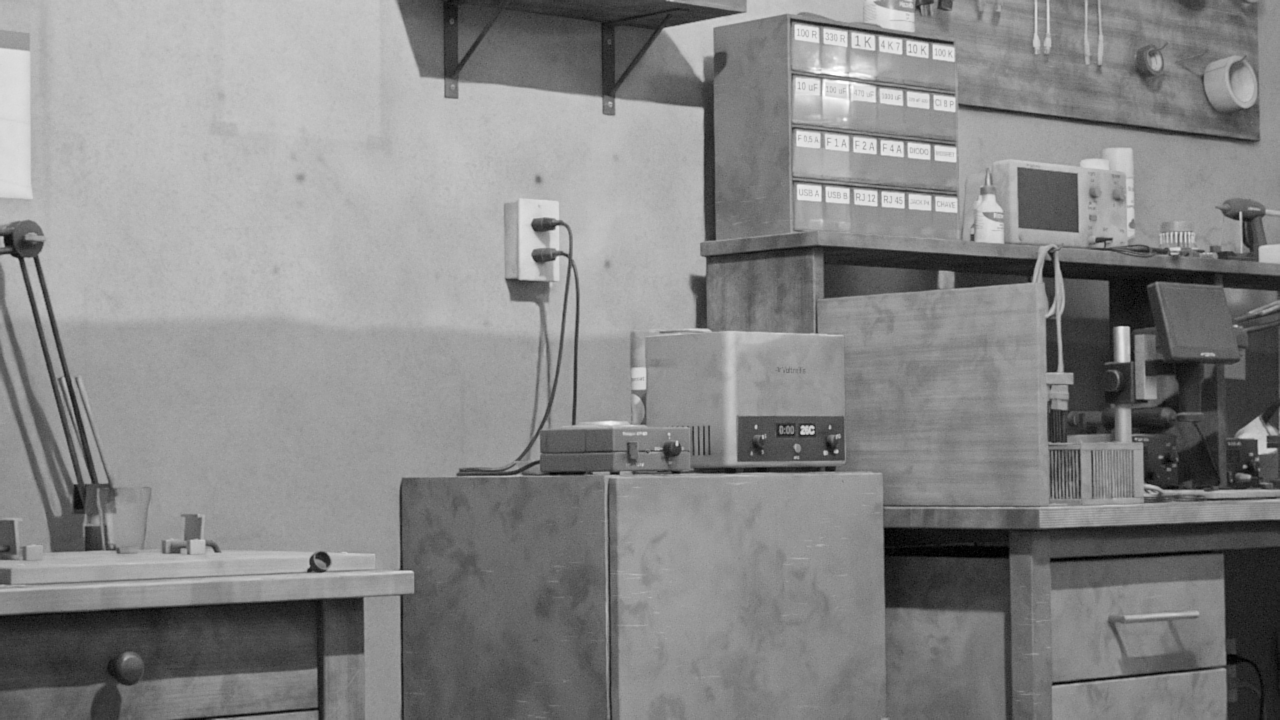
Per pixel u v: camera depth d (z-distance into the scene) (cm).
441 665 364.5
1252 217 489.4
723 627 350.2
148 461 345.7
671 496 344.9
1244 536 392.1
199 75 353.1
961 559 373.8
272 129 360.6
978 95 456.4
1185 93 496.0
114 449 342.4
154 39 348.6
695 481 347.8
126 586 267.5
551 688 347.2
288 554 297.0
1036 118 469.0
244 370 356.1
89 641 269.8
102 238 342.3
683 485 346.3
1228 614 501.5
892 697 383.0
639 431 346.4
